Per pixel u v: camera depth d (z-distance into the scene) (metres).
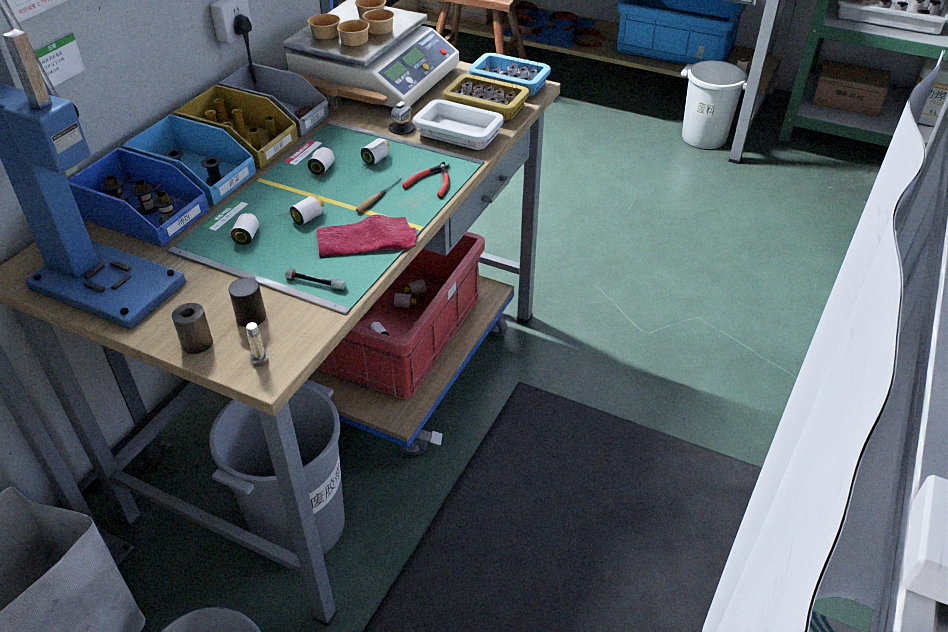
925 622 0.240
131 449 1.902
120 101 1.669
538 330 2.480
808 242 2.801
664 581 1.862
